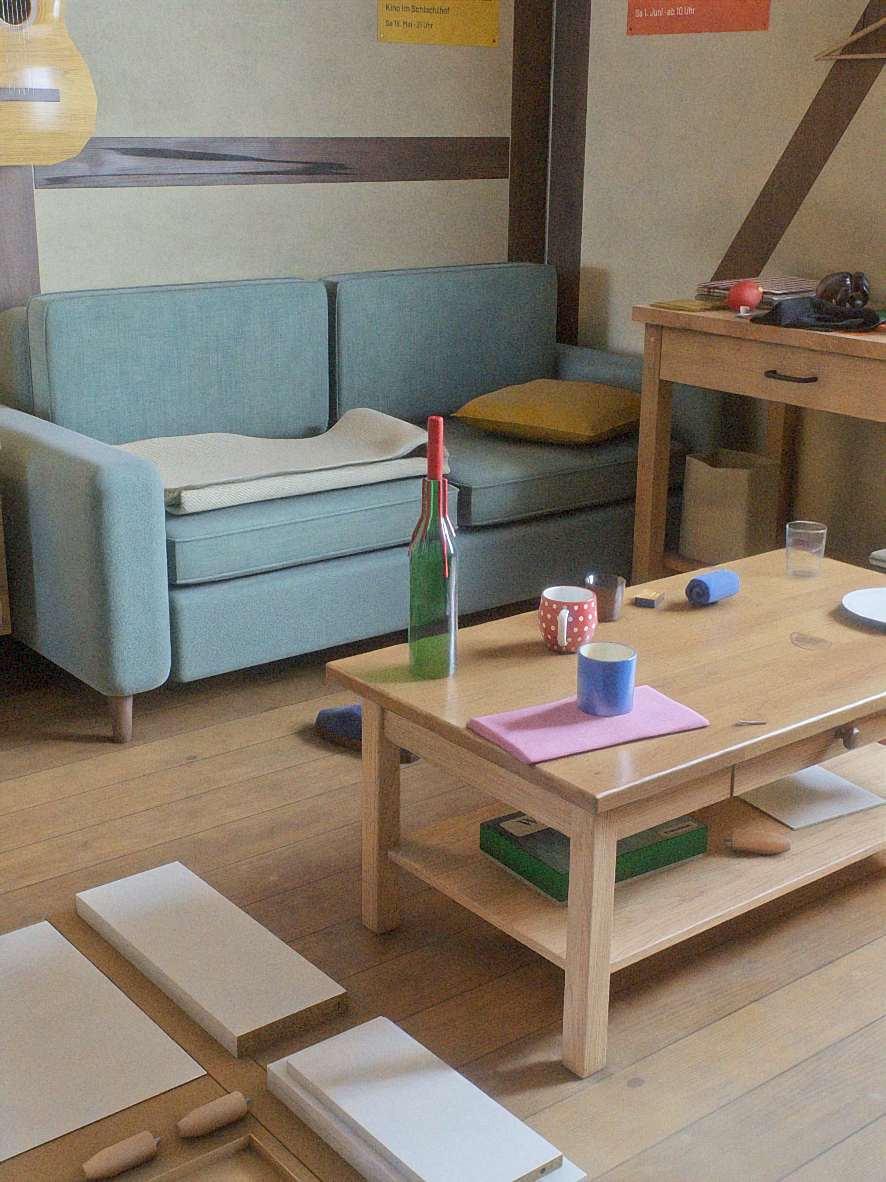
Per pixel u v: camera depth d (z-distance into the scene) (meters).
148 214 3.795
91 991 2.272
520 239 4.559
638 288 4.363
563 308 4.618
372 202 4.200
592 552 3.840
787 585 2.761
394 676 2.296
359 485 3.467
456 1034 2.193
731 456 3.805
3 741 3.167
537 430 3.842
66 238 3.678
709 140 4.067
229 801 2.909
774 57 3.859
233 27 3.816
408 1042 2.071
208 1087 2.060
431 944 2.425
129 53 3.665
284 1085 2.018
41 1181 1.881
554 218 4.579
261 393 3.748
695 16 4.030
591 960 2.044
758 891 2.302
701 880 2.331
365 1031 2.094
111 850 2.715
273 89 3.927
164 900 2.464
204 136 3.838
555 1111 2.030
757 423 4.110
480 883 2.312
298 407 3.827
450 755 2.220
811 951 2.423
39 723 3.260
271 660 3.304
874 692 2.261
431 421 2.194
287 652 3.320
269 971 2.268
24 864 2.662
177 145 3.797
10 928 2.458
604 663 2.084
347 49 4.034
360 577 3.393
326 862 2.681
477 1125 1.906
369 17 4.052
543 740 2.043
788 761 2.226
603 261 4.453
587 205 4.463
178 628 3.134
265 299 3.695
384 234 4.250
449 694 2.229
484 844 2.380
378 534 3.411
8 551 3.298
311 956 2.387
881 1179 1.915
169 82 3.745
